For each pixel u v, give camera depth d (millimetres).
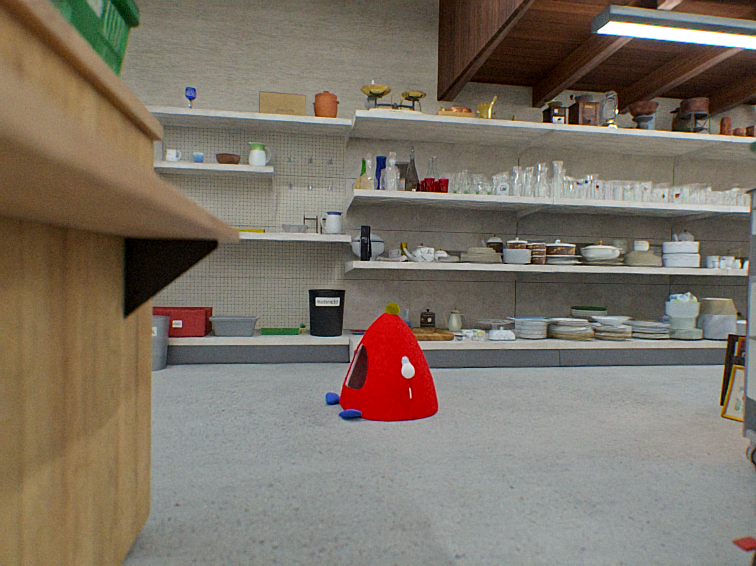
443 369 3224
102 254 881
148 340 1173
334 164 3811
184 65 3674
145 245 1005
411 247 3921
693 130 3792
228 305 3712
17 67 603
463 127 3514
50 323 695
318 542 1160
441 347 3257
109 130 905
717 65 3694
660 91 3761
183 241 1017
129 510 1053
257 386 2667
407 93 3389
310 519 1266
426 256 3392
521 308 4077
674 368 3413
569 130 3489
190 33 3675
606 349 3442
